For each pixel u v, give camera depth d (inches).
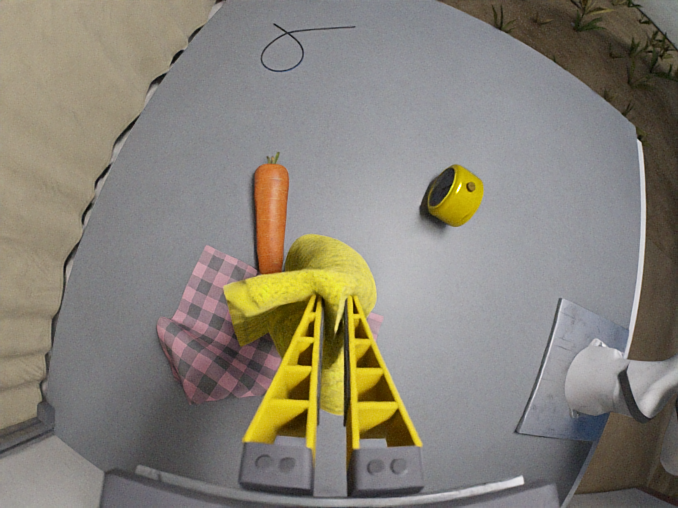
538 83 26.72
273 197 20.52
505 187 24.39
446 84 25.39
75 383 19.25
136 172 22.16
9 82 8.99
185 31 23.21
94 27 13.31
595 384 18.69
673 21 72.03
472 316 22.67
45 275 18.04
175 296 21.19
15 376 14.79
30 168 13.61
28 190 14.31
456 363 22.10
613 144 26.85
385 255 22.78
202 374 16.80
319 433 20.67
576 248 24.31
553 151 25.52
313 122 23.78
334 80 24.50
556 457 21.48
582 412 21.32
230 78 23.88
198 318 21.05
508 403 21.94
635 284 24.60
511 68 26.61
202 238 21.92
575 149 25.92
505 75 26.34
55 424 18.28
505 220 23.97
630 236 25.31
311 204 22.87
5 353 13.59
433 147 24.29
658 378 12.75
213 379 16.85
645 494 42.96
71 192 18.73
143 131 22.67
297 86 24.17
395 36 25.82
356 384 4.09
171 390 20.18
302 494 2.81
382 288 22.44
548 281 23.61
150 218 21.78
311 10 25.64
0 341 13.17
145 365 20.25
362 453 2.94
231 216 22.30
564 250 24.15
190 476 19.21
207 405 20.29
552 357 22.16
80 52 13.25
